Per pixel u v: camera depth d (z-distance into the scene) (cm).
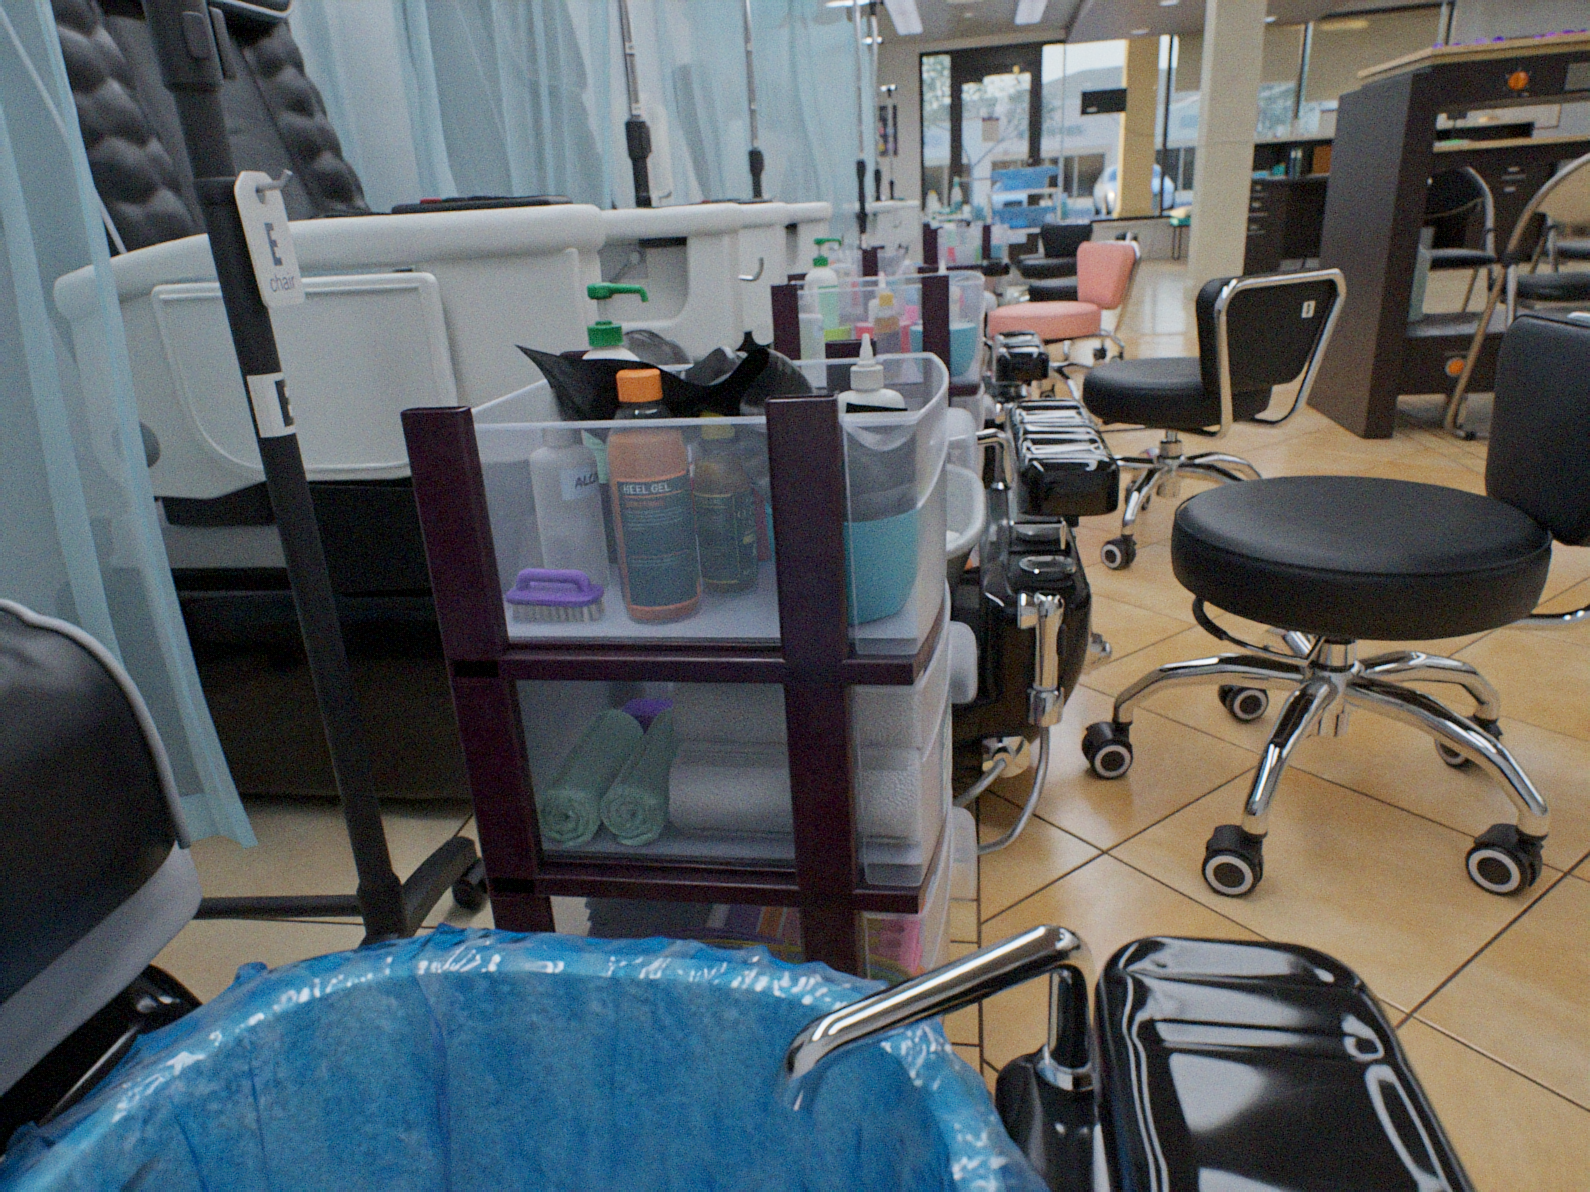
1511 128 873.6
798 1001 55.2
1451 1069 95.2
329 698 96.5
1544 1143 87.7
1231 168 701.5
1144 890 121.4
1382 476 281.8
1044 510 122.0
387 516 125.7
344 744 98.1
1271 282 198.3
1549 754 144.6
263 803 152.5
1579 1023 99.5
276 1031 56.8
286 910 105.5
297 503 90.6
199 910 106.2
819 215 276.6
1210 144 698.3
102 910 53.5
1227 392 203.9
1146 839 130.9
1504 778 114.7
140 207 123.9
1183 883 122.3
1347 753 147.8
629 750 96.0
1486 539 111.0
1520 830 114.7
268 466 89.2
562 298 104.3
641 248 177.8
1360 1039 42.4
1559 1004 101.9
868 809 81.9
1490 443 129.7
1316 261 928.5
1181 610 201.1
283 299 85.3
